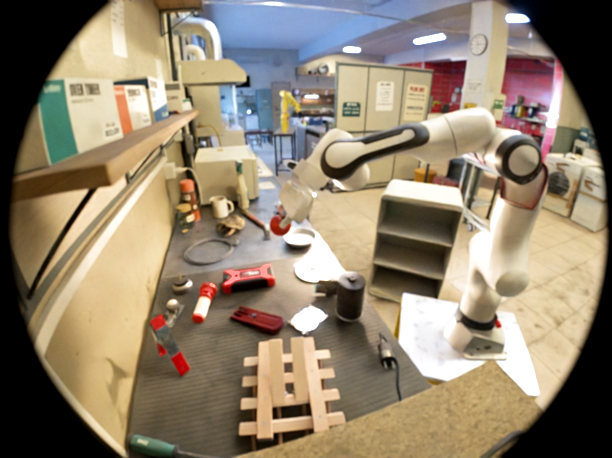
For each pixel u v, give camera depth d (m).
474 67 3.237
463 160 3.157
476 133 0.560
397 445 0.238
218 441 0.452
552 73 5.814
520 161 0.511
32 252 0.308
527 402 0.258
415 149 0.582
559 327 1.688
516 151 0.510
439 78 9.261
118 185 0.670
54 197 0.381
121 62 0.737
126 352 0.560
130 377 0.549
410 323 0.957
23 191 0.157
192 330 0.702
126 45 0.781
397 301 2.014
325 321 0.737
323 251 1.072
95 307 0.466
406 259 2.017
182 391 0.541
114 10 0.627
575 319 1.729
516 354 0.800
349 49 9.296
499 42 2.944
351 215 3.535
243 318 0.726
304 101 10.631
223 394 0.541
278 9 5.057
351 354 0.639
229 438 0.459
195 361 0.614
